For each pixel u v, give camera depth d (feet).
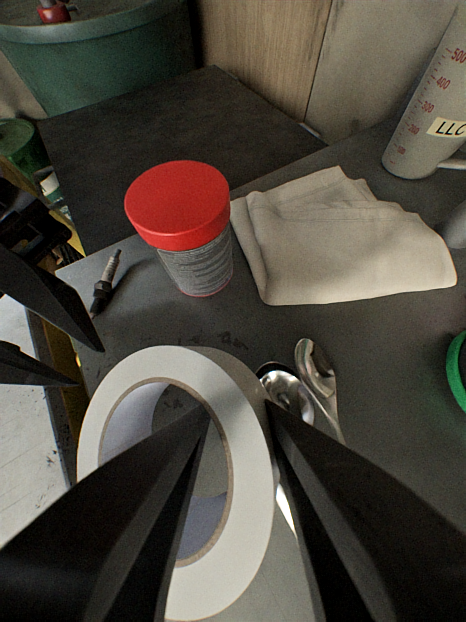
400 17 0.919
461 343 0.545
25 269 0.349
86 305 0.697
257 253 0.686
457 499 0.457
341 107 1.309
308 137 1.267
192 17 2.075
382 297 0.661
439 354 0.583
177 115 1.439
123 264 0.759
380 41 1.011
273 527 0.452
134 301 0.695
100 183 1.177
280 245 0.640
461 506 0.452
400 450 0.498
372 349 0.597
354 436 0.513
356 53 1.112
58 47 1.482
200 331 0.642
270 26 1.440
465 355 0.524
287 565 0.428
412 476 0.477
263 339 0.623
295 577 0.420
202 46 2.164
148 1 1.628
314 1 1.156
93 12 1.576
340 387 0.560
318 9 1.158
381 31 0.991
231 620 0.401
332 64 1.234
